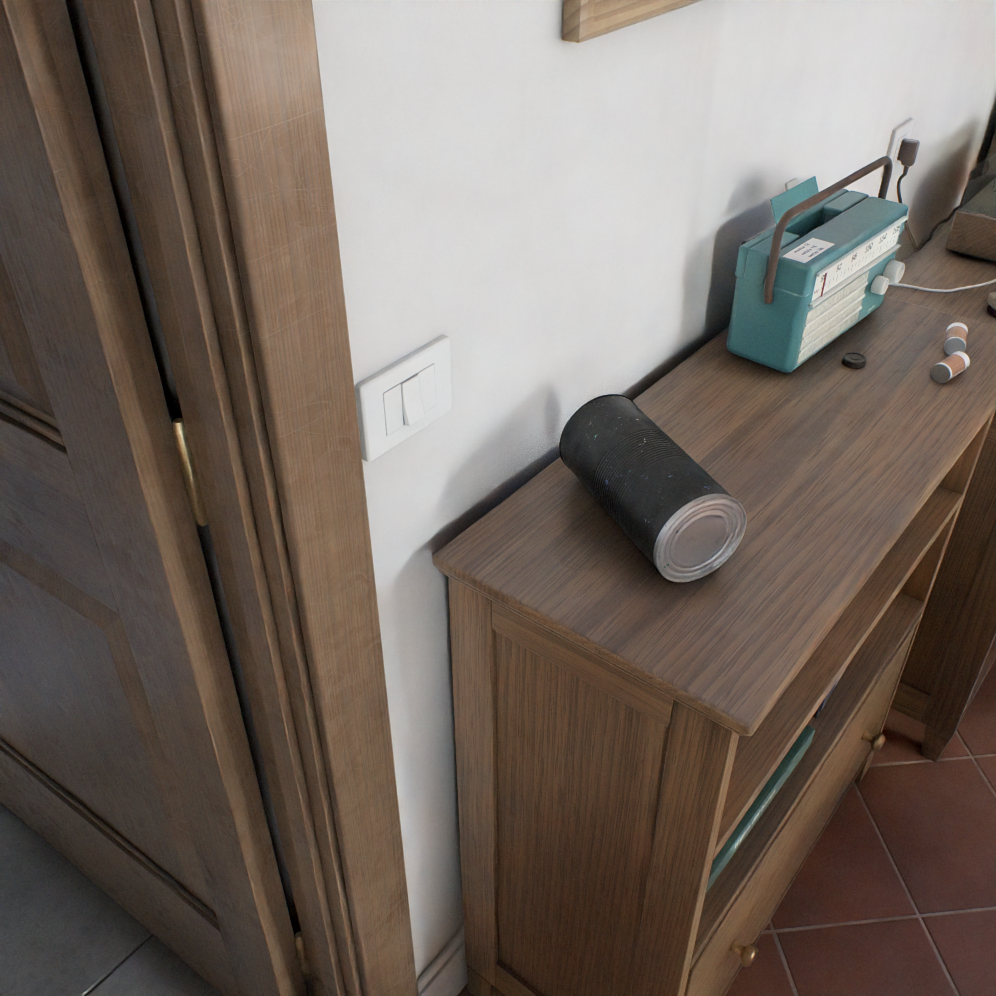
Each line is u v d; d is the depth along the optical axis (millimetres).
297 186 694
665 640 908
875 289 1351
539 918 1313
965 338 1321
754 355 1292
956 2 1708
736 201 1314
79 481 913
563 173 973
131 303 766
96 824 1532
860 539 1023
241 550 864
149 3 602
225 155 644
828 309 1269
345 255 778
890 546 1021
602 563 993
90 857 1642
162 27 609
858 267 1292
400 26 735
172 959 1621
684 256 1254
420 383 902
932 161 1961
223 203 669
